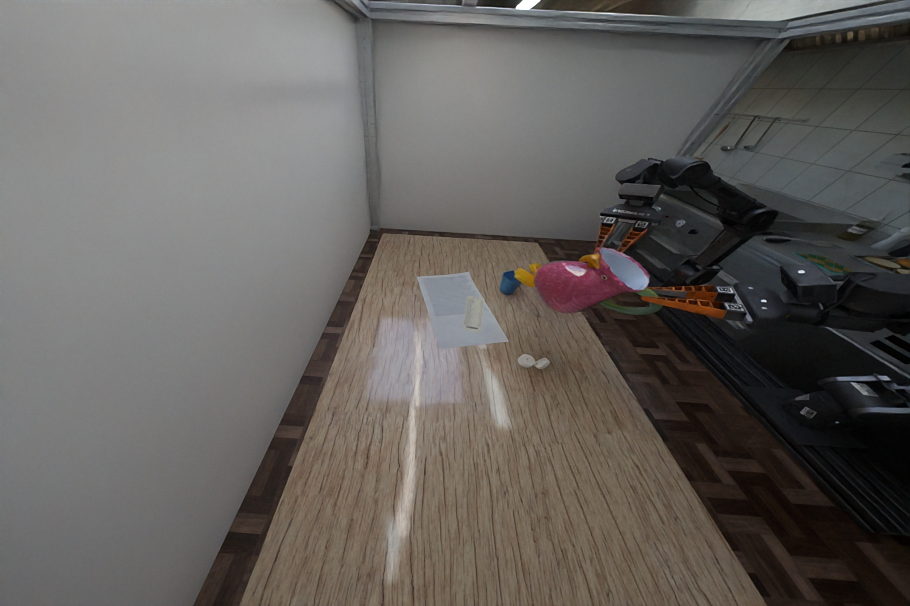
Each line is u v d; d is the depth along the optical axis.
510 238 1.340
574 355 0.756
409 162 1.107
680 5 1.703
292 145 0.499
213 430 0.373
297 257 0.570
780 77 2.006
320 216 0.671
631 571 0.416
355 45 0.793
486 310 0.893
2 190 0.165
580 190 1.156
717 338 0.789
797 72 1.914
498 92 0.907
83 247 0.207
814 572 0.425
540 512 0.470
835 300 0.381
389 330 0.802
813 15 1.102
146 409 0.273
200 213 0.312
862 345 1.130
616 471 0.526
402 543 0.431
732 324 1.471
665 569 0.420
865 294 0.368
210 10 0.295
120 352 0.242
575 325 0.854
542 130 0.988
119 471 0.253
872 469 0.520
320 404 0.610
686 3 1.663
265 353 0.486
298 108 0.506
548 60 0.837
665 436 0.586
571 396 0.653
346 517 0.453
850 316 0.391
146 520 0.286
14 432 0.181
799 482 0.525
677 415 0.626
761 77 2.123
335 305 0.882
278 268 0.498
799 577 0.419
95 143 0.208
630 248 2.255
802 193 1.829
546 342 0.791
